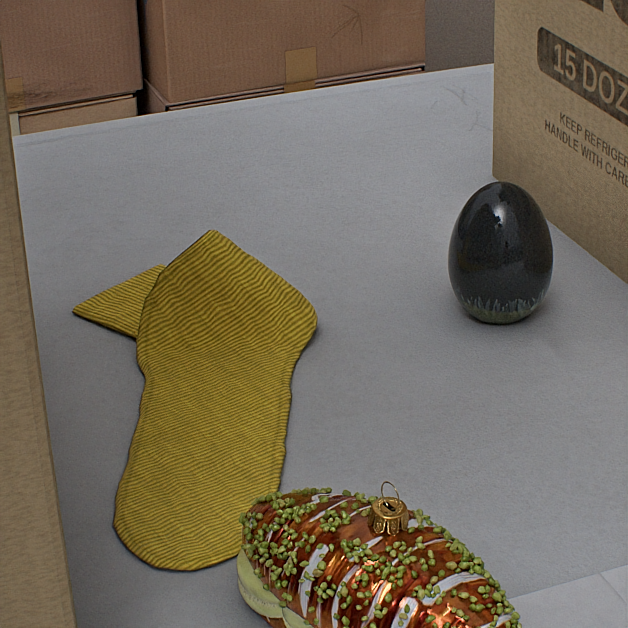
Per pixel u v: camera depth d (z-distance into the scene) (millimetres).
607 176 755
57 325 737
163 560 567
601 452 628
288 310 710
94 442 645
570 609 539
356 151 916
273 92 2303
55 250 810
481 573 496
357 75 2341
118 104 2308
